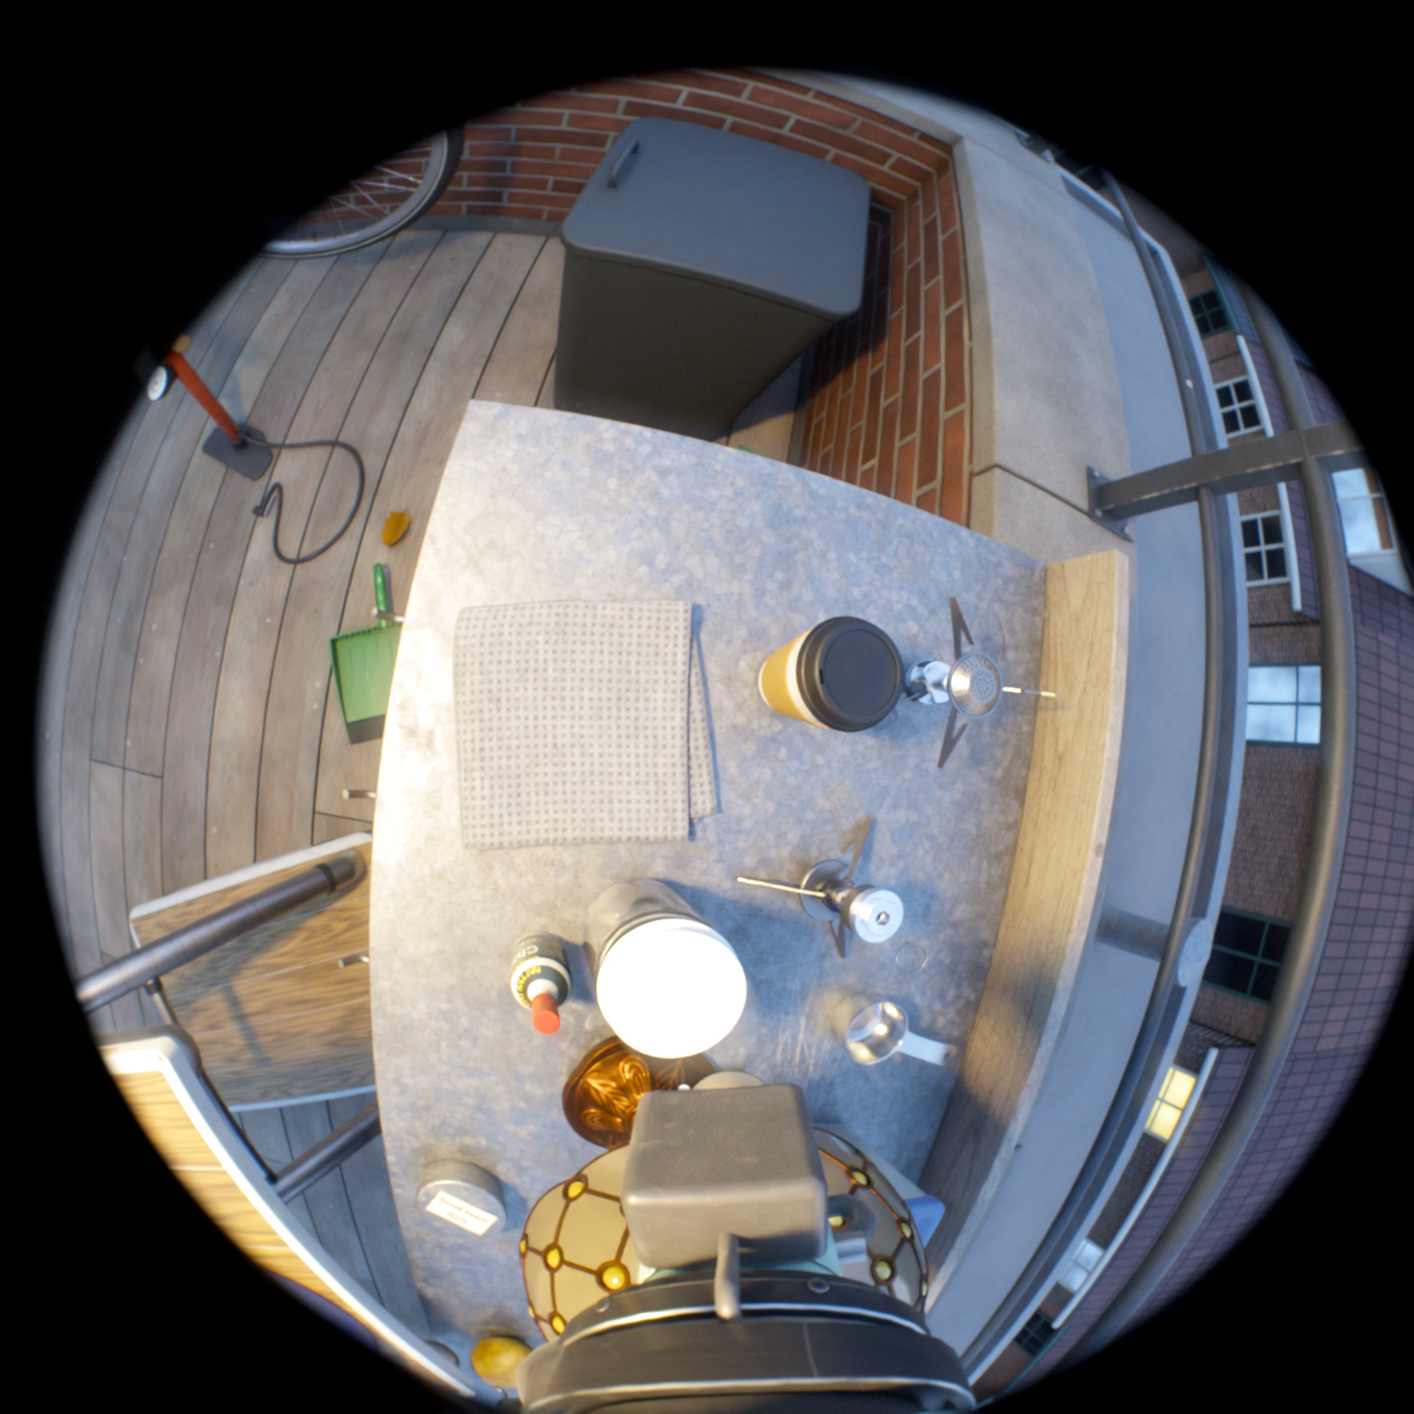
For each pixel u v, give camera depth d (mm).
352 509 1083
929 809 498
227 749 1022
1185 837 1937
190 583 957
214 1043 888
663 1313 60
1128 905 1836
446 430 1133
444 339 1101
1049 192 690
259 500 1001
